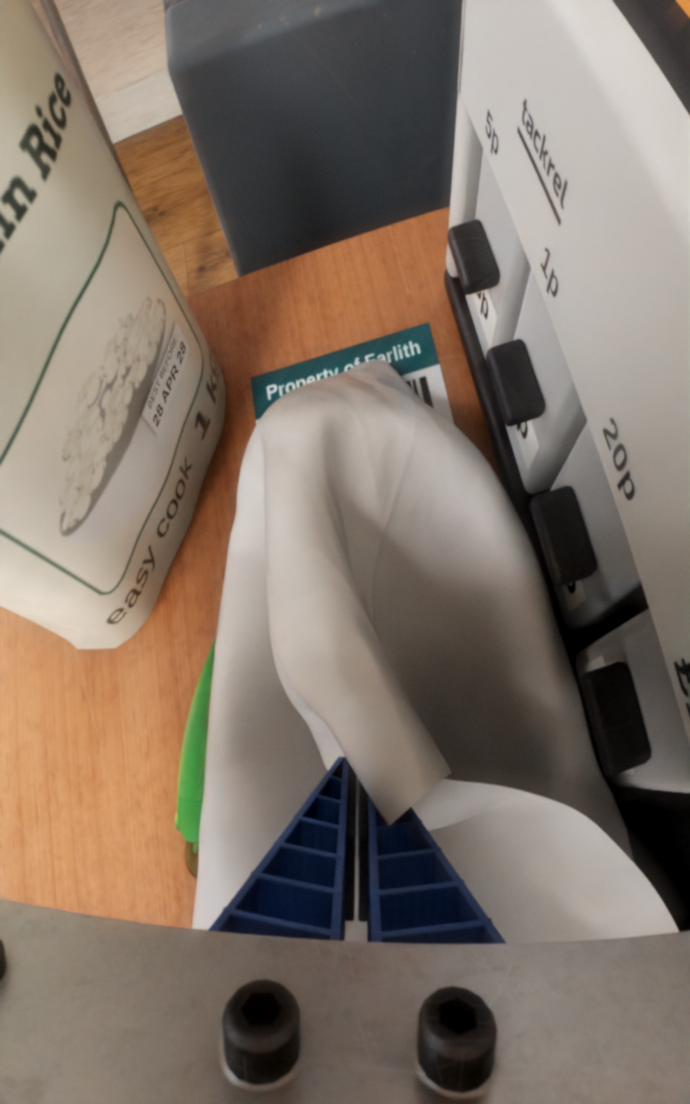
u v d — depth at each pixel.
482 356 0.205
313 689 0.111
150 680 0.204
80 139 0.124
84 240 0.128
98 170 0.132
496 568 0.157
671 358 0.083
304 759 0.170
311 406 0.145
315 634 0.113
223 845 0.151
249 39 0.214
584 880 0.141
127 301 0.148
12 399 0.120
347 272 0.242
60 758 0.201
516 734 0.160
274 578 0.125
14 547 0.136
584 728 0.149
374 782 0.101
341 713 0.106
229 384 0.235
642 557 0.106
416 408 0.160
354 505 0.148
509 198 0.136
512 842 0.161
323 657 0.111
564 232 0.111
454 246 0.171
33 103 0.108
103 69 1.290
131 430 0.163
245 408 0.230
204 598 0.210
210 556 0.215
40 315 0.123
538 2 0.095
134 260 0.148
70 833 0.193
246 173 0.268
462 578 0.164
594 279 0.103
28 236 0.114
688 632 0.094
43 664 0.212
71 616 0.175
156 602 0.213
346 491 0.146
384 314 0.233
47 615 0.173
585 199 0.099
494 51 0.121
